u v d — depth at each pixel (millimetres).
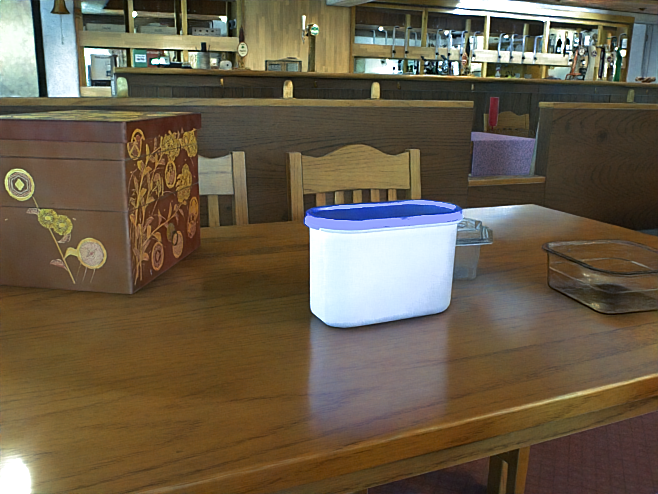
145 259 798
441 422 488
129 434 463
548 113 2595
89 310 713
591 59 6821
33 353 597
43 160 742
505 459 1403
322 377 560
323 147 2201
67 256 769
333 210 704
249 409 502
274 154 2135
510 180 2567
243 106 2054
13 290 775
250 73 4968
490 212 1327
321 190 1498
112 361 584
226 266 896
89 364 576
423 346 632
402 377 563
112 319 687
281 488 439
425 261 688
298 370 573
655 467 1692
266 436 464
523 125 4196
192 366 577
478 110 6030
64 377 550
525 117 4196
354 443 458
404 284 683
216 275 853
